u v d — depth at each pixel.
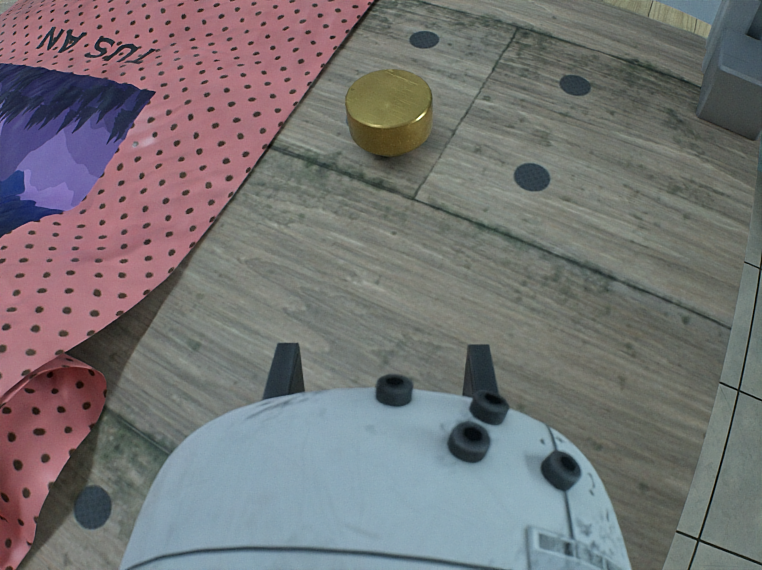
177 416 0.204
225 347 0.218
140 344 0.221
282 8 0.318
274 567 0.053
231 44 0.312
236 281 0.233
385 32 0.310
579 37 0.299
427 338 0.214
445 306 0.220
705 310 0.210
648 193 0.241
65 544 0.180
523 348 0.209
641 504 0.176
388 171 0.257
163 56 0.304
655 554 0.167
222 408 0.205
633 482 0.180
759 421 0.919
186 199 0.254
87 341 0.223
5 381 0.165
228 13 0.321
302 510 0.059
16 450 0.177
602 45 0.295
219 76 0.286
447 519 0.058
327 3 0.317
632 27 0.303
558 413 0.195
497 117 0.270
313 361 0.212
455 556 0.054
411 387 0.074
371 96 0.237
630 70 0.283
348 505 0.059
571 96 0.275
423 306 0.221
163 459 0.196
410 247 0.235
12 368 0.169
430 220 0.241
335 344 0.215
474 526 0.058
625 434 0.189
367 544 0.055
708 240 0.226
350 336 0.217
